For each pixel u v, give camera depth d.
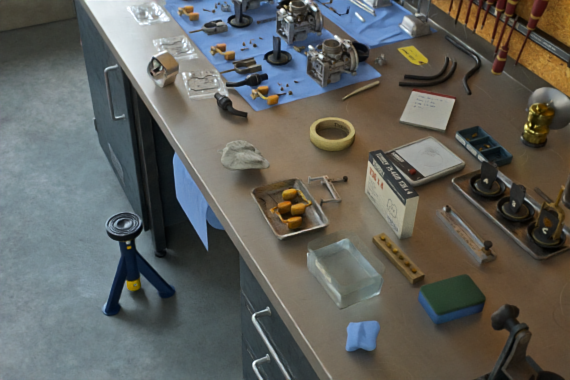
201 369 2.213
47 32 3.863
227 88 1.781
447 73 1.851
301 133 1.638
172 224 2.714
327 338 1.191
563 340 1.195
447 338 1.194
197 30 1.987
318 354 1.166
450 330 1.207
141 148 2.280
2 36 3.822
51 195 2.833
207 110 1.705
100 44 2.302
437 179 1.517
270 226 1.374
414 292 1.272
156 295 2.441
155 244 2.534
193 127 1.650
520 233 1.387
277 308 1.274
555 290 1.280
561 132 1.656
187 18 2.065
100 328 2.330
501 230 1.398
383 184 1.387
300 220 1.382
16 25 3.883
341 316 1.227
